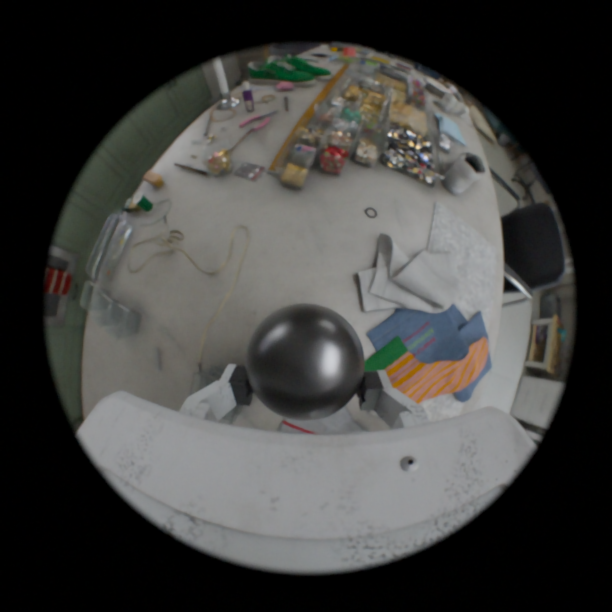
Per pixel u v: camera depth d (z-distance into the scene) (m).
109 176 0.738
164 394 0.288
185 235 0.318
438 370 0.288
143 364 0.290
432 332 0.309
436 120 0.404
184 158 0.337
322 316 0.089
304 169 0.307
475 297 0.331
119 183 0.875
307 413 0.079
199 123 0.353
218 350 0.303
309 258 0.324
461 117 0.436
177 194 0.326
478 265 0.339
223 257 0.317
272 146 0.346
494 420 0.050
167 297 0.306
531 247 0.480
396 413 0.082
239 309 0.311
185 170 0.333
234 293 0.313
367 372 0.104
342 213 0.335
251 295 0.314
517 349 1.134
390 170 0.353
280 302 0.315
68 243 0.615
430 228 0.343
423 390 0.304
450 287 0.296
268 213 0.328
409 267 0.293
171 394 0.289
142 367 0.290
